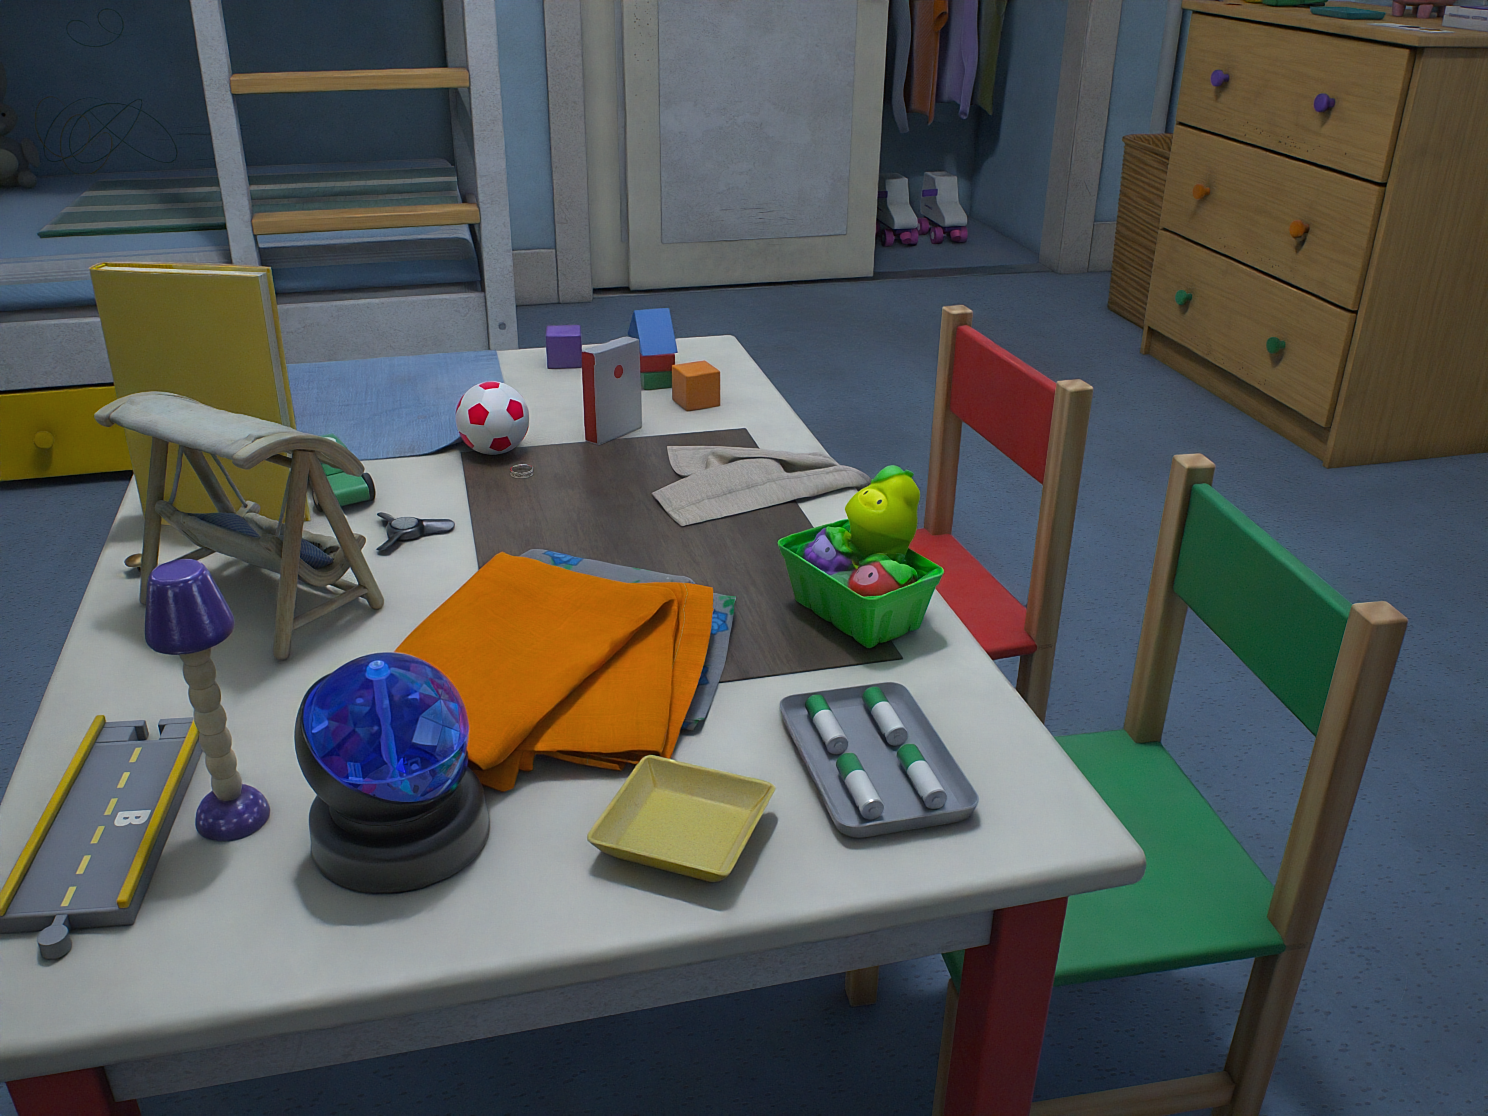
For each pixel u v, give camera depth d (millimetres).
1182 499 1088
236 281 985
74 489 2390
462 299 2424
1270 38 2547
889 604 908
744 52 3344
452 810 718
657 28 3267
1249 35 2609
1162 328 3045
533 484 1176
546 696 801
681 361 1492
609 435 1268
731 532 1094
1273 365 2656
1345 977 1342
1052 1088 1215
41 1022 614
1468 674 1875
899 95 3735
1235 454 2609
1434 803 1604
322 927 675
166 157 3090
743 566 1039
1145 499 2408
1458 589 2108
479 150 2298
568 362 1460
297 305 2360
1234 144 2699
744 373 1457
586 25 3258
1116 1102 1046
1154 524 2313
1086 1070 1234
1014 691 887
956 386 1484
